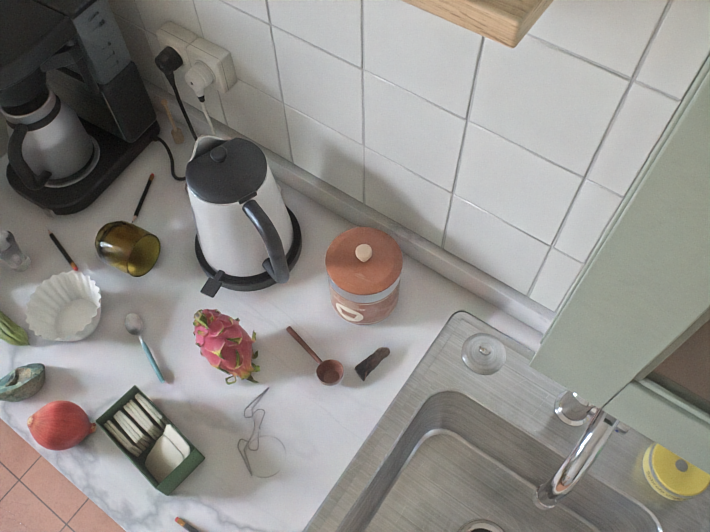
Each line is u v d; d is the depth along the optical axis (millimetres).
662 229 276
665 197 262
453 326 1015
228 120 1154
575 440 922
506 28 381
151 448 931
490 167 809
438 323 1022
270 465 916
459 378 973
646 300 318
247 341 957
